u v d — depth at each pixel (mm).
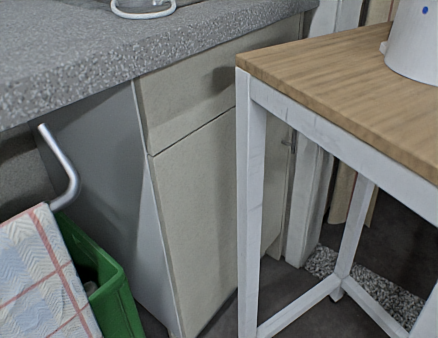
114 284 564
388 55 440
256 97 457
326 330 1065
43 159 926
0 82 294
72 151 752
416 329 331
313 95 360
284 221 1198
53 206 311
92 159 698
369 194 870
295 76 402
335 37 538
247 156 529
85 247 699
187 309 804
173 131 556
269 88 424
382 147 300
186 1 560
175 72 515
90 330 395
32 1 582
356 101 350
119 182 663
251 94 465
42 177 957
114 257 917
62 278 336
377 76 407
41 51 362
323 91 369
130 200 669
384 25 607
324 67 428
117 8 523
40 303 325
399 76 408
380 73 415
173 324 858
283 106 411
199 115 598
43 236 305
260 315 1105
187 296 783
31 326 328
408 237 1378
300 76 403
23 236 290
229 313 1110
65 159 330
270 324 934
